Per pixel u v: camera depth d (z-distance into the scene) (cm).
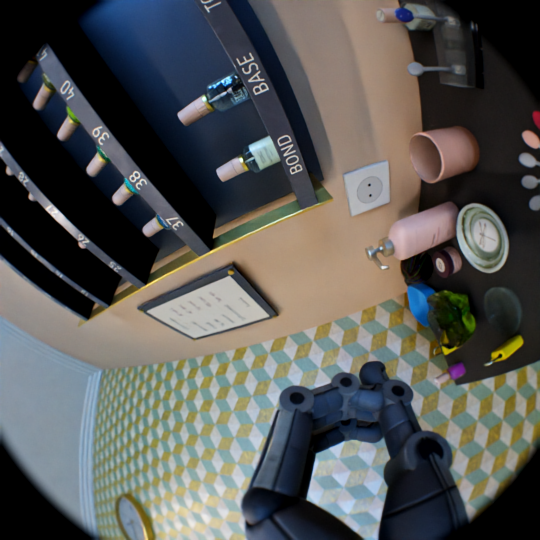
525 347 9.9
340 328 62.1
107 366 95.5
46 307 40.6
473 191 15.6
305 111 19.0
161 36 8.6
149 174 14.8
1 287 28.1
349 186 26.9
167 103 14.8
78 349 71.7
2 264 22.6
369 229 35.1
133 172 13.5
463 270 23.0
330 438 8.5
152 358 79.1
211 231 24.1
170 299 41.5
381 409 7.1
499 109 6.1
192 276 39.1
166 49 10.0
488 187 12.8
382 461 31.5
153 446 56.6
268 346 69.4
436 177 16.9
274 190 25.8
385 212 32.2
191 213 20.6
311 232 34.3
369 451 35.0
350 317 62.8
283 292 47.4
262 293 46.6
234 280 39.0
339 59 13.6
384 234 36.6
